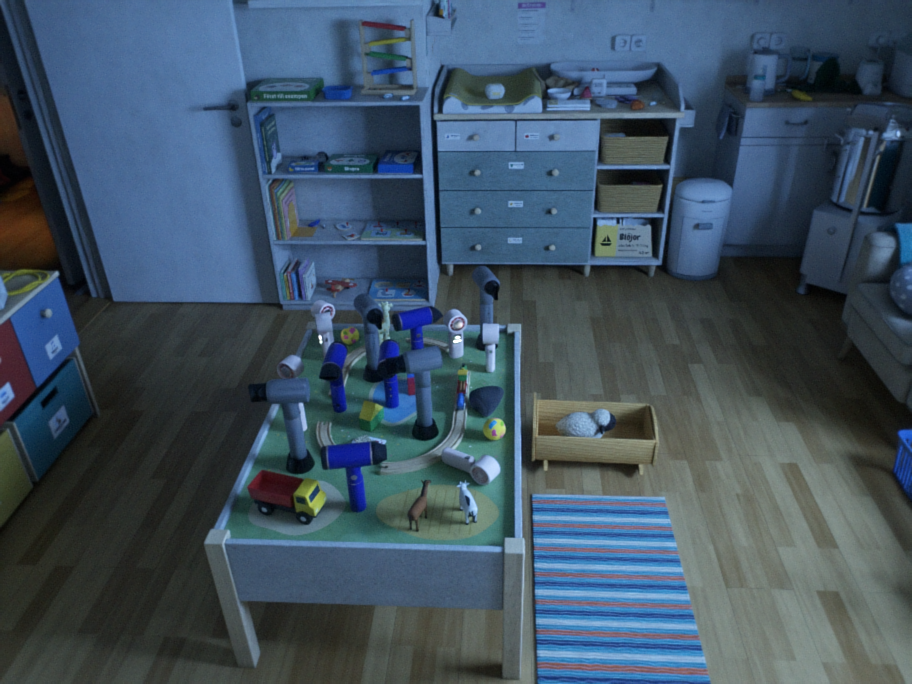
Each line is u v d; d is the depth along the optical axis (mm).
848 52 4033
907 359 2666
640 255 4018
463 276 4139
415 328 2438
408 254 3912
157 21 3213
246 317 3792
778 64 4086
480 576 1826
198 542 2475
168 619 2213
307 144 3639
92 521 2570
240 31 3409
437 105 3639
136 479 2751
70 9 3209
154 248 3782
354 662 2075
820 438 2863
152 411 3114
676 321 3658
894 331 2727
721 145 4224
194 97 3373
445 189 3838
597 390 3171
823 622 2152
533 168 3752
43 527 2551
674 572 2314
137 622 2206
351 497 1902
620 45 4068
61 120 3466
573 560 2365
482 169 3771
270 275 3821
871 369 3260
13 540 2502
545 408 2848
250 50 3450
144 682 2037
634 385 3196
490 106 3611
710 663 2047
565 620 2171
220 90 3349
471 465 2015
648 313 3733
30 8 3217
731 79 4126
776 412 3010
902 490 2609
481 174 3785
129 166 3562
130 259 3823
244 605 1969
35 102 3486
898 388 2742
